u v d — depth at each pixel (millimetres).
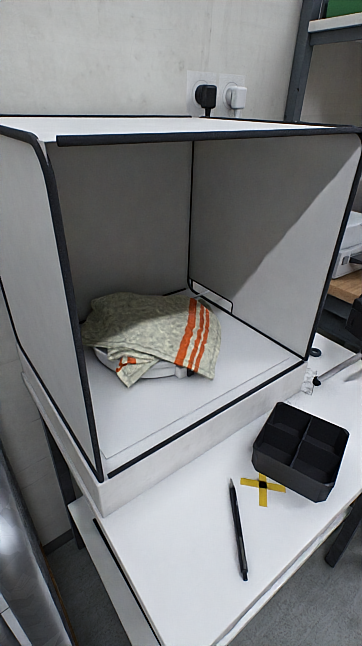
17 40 511
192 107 724
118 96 628
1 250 534
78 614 993
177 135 294
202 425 543
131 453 491
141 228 758
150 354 579
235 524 484
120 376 564
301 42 788
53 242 296
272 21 746
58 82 564
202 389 599
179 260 869
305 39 780
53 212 262
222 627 396
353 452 599
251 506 514
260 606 791
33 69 537
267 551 463
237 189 683
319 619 996
